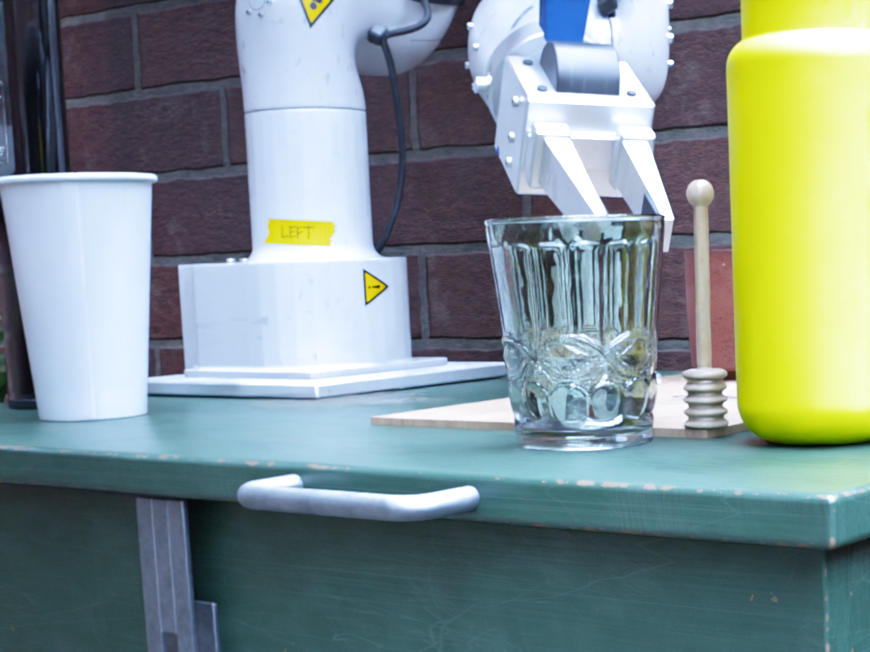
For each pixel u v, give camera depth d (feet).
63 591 2.854
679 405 2.934
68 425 3.098
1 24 3.389
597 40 3.394
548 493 2.152
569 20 3.243
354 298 3.661
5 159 3.429
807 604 2.037
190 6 4.893
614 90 3.121
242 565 2.591
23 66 3.402
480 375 3.853
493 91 3.299
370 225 3.799
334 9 3.654
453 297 4.470
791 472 2.124
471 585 2.334
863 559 2.091
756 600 2.077
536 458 2.358
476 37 3.420
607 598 2.205
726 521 2.007
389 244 4.573
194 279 3.739
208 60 4.878
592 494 2.113
